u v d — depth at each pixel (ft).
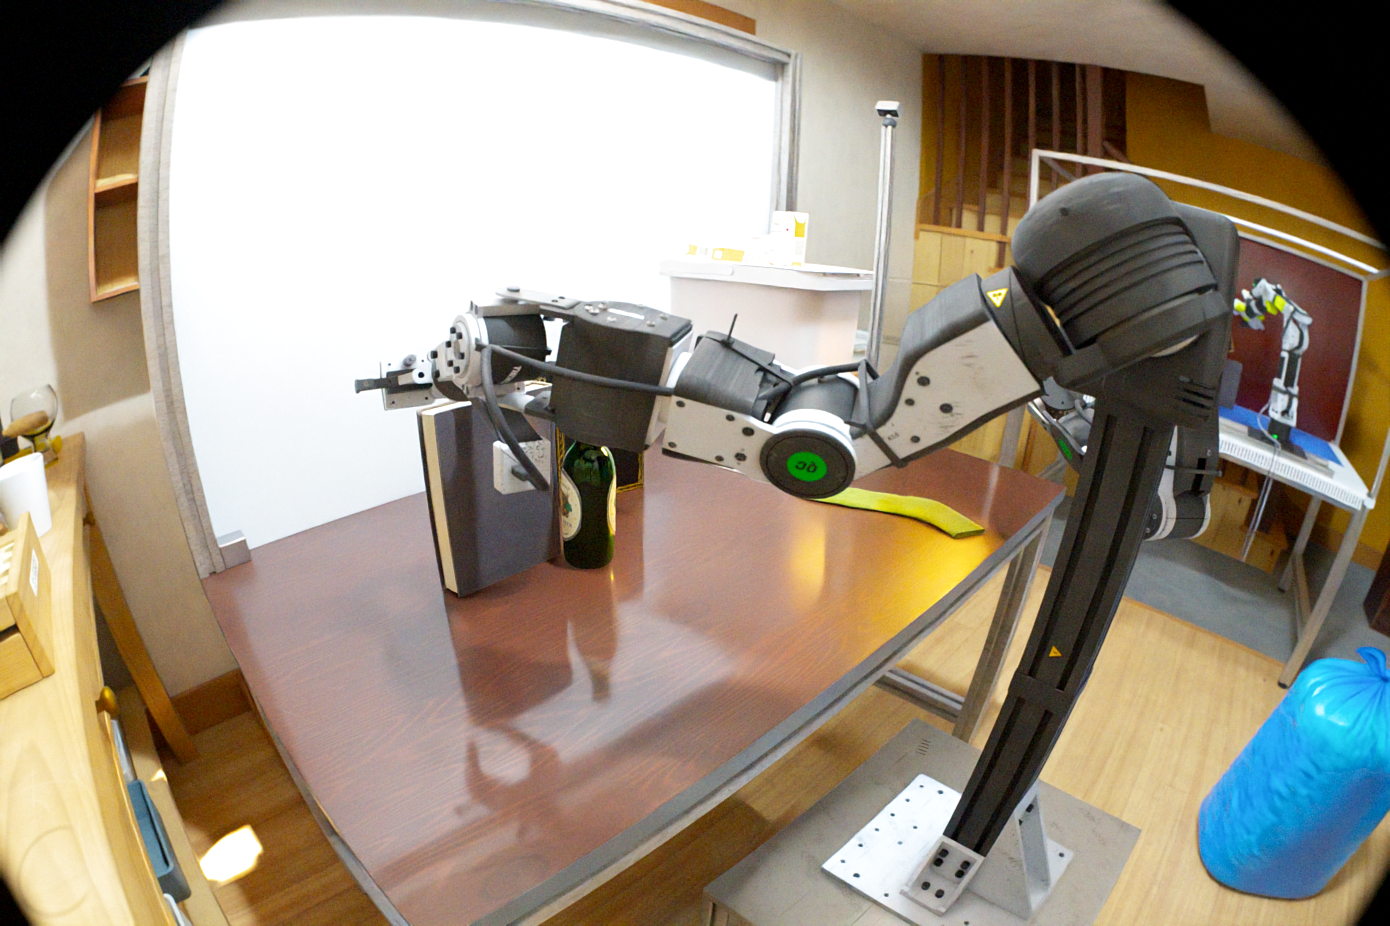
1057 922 2.050
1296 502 9.405
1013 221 10.487
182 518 2.178
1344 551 4.572
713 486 3.295
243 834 3.810
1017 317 0.994
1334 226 3.434
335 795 1.451
